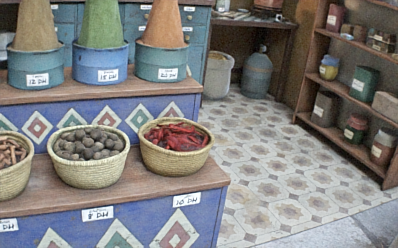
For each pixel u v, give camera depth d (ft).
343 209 6.115
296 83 9.925
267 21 9.271
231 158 7.329
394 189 6.860
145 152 3.647
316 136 8.745
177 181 3.676
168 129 3.830
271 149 7.870
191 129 3.933
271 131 8.698
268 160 7.422
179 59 4.157
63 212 3.189
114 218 3.460
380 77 7.283
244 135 8.335
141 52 4.106
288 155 7.710
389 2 6.780
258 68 10.094
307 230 5.543
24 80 3.524
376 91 7.423
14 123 3.520
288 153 7.791
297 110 9.068
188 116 4.375
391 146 6.695
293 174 7.029
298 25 9.563
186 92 4.173
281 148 7.965
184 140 3.722
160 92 4.036
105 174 3.280
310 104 9.174
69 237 3.338
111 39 3.816
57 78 3.735
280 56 10.446
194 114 4.390
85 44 3.783
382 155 6.826
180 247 4.015
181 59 4.184
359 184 6.924
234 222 5.555
